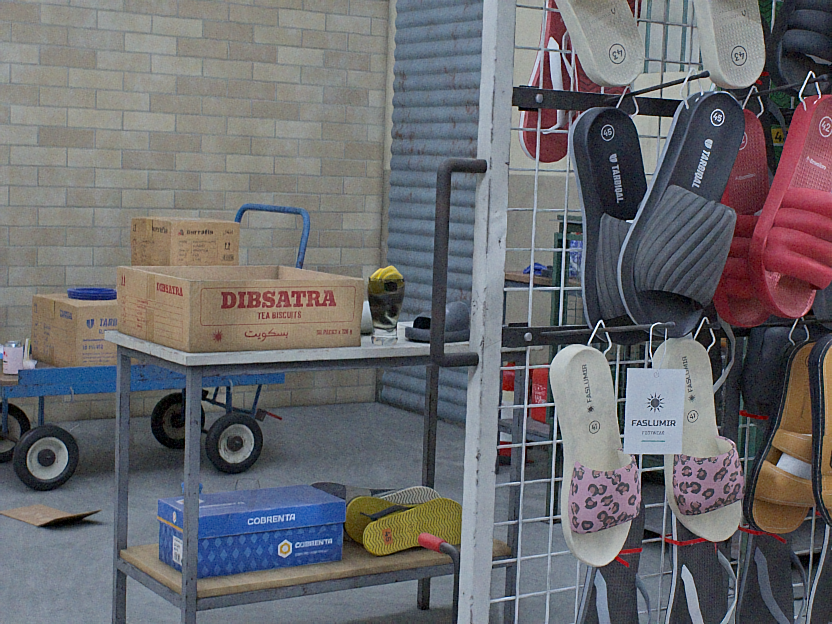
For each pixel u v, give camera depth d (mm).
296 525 3274
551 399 4848
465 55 6568
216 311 3031
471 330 1840
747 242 1866
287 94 6843
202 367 3023
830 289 1958
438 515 3504
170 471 5466
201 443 6033
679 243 1712
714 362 2023
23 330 6267
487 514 1852
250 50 6717
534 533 4736
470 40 6531
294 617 3759
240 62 6695
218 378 5331
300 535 3287
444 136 6704
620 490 1753
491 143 1798
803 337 2020
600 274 1842
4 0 6081
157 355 3097
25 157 6196
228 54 6659
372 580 3308
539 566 4339
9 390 4910
